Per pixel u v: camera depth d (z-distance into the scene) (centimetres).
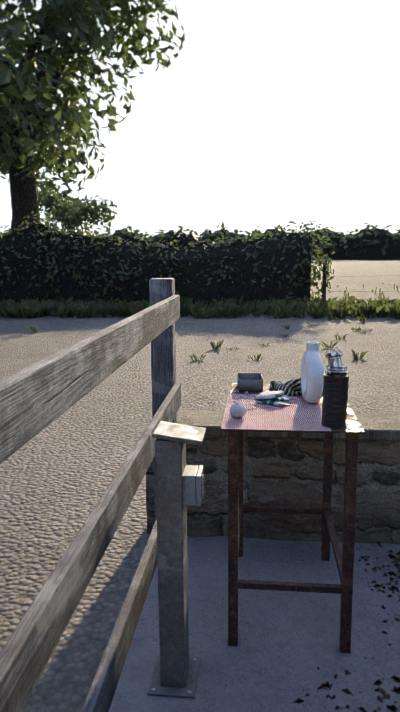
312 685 165.0
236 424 172.0
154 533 187.7
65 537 253.9
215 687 164.6
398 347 747.6
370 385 536.7
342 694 161.7
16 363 662.5
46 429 410.9
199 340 824.3
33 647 84.0
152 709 156.9
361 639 184.3
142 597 163.3
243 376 223.9
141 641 184.2
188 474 154.9
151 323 173.2
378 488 241.5
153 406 238.9
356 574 221.2
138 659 176.1
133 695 161.9
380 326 959.3
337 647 180.7
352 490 169.1
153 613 198.4
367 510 242.2
